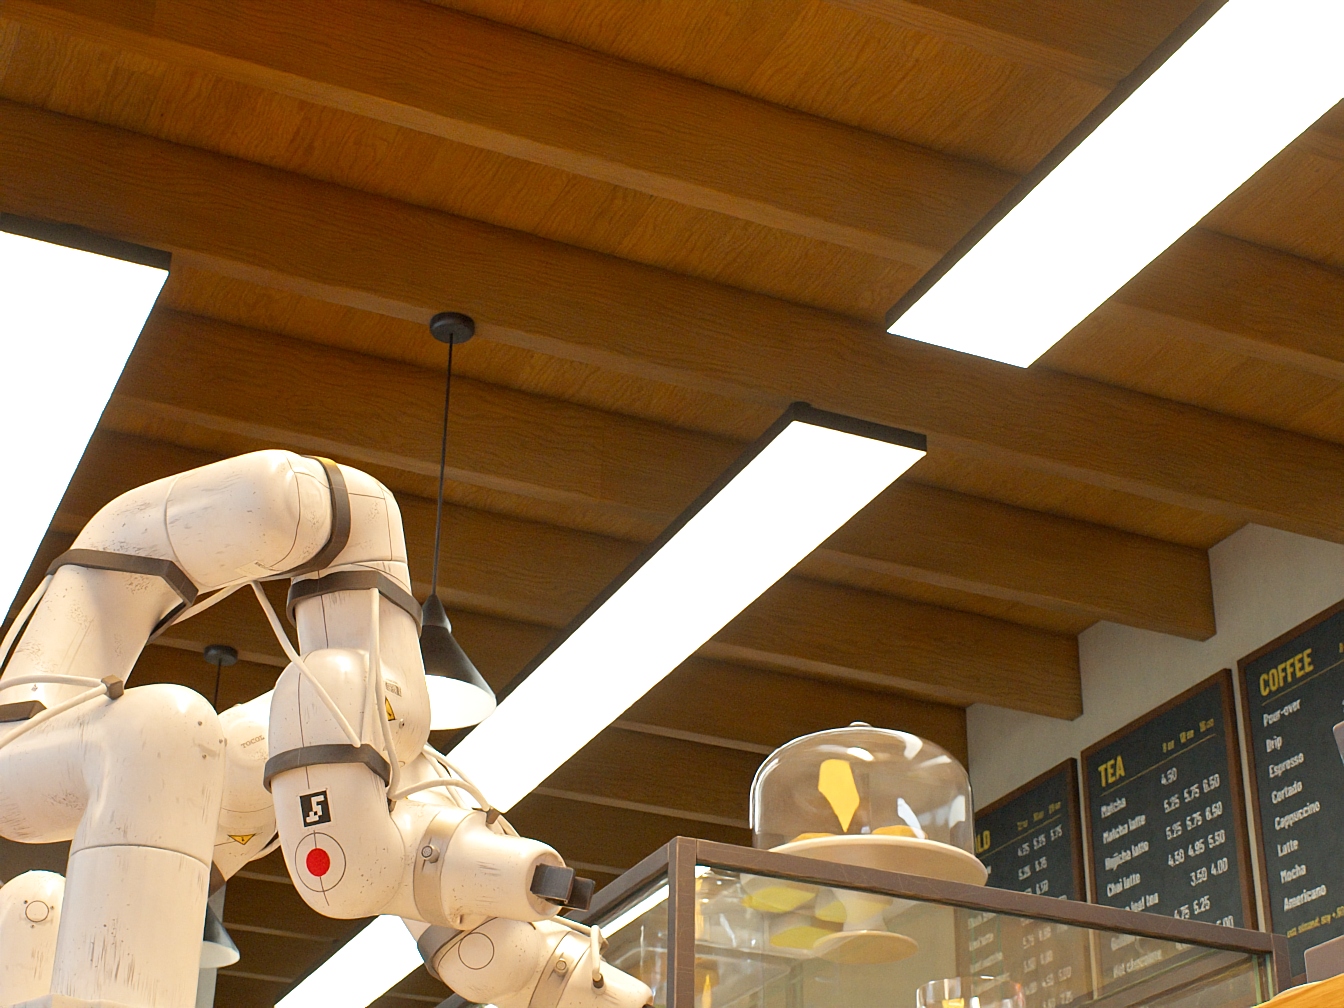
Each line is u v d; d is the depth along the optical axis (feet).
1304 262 15.626
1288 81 11.644
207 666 21.963
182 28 12.636
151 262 13.388
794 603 20.130
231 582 4.904
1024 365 14.179
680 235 15.552
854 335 16.369
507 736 19.888
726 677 21.919
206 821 4.333
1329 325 15.464
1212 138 12.081
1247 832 18.348
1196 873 18.781
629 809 25.472
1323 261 15.688
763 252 15.717
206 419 16.329
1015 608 20.791
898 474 15.478
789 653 19.888
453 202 15.254
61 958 4.168
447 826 4.862
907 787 23.709
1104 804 20.212
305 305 16.431
